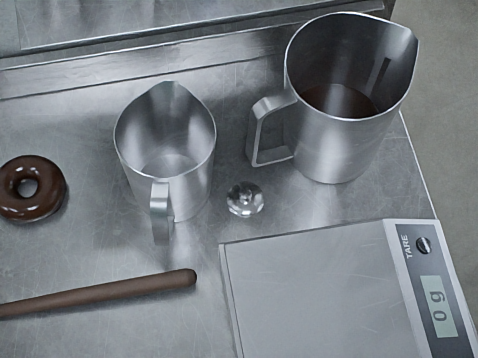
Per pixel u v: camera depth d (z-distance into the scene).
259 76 1.171
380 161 1.118
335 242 0.986
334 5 1.152
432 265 1.009
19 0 0.866
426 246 1.016
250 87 1.163
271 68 1.178
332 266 0.972
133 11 0.865
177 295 1.028
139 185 0.974
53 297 1.002
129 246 1.055
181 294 1.029
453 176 2.065
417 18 2.272
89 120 1.133
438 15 2.278
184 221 1.072
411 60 0.985
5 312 0.998
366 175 1.108
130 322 1.012
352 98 1.107
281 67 1.179
